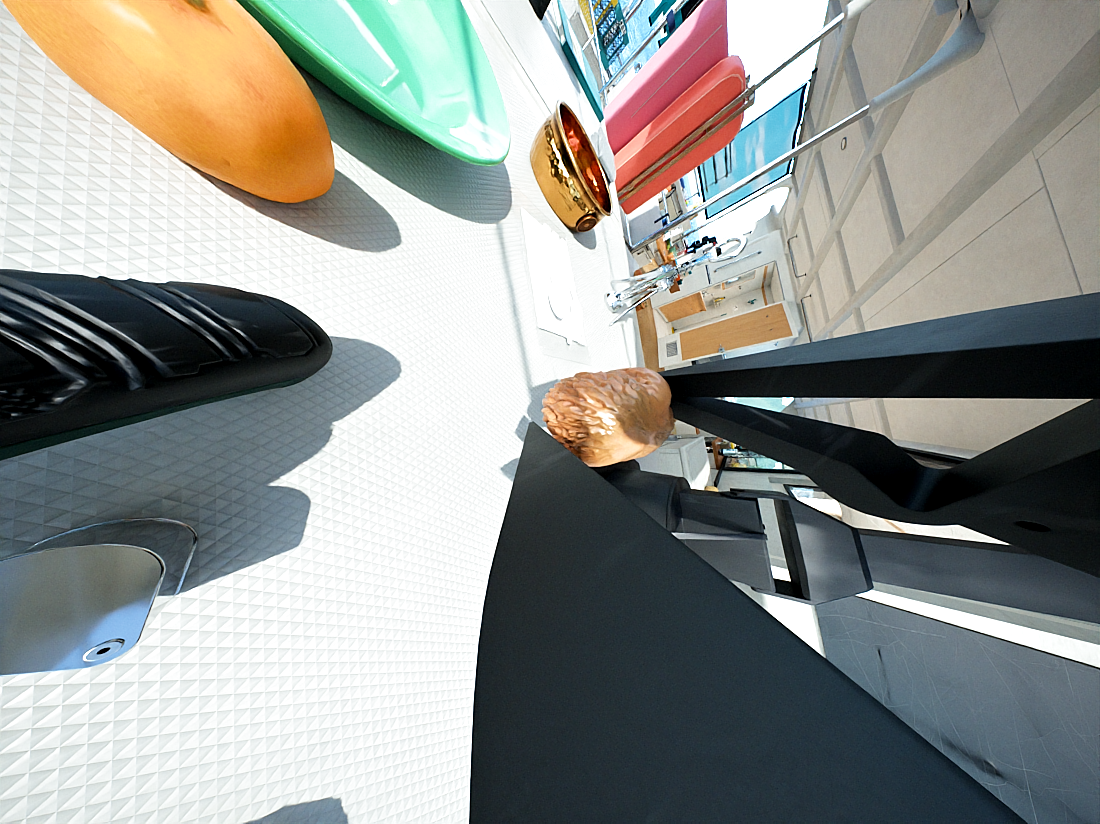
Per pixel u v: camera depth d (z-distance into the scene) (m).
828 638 0.480
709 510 0.206
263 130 0.071
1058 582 0.125
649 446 0.059
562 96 0.366
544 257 0.249
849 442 0.051
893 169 1.406
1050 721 0.340
